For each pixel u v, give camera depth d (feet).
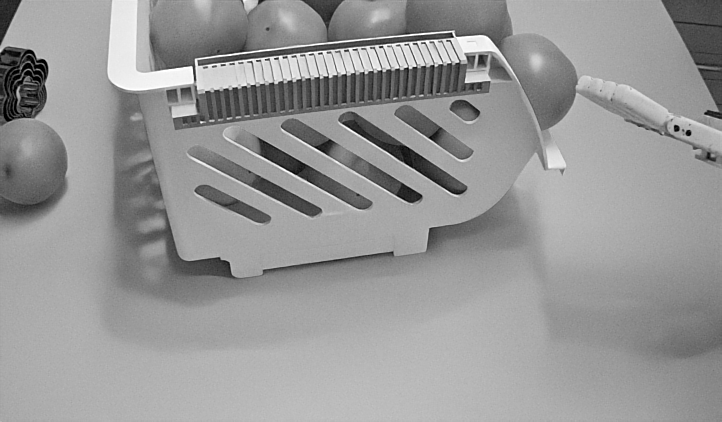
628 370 1.817
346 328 1.897
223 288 1.968
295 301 1.946
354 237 1.952
